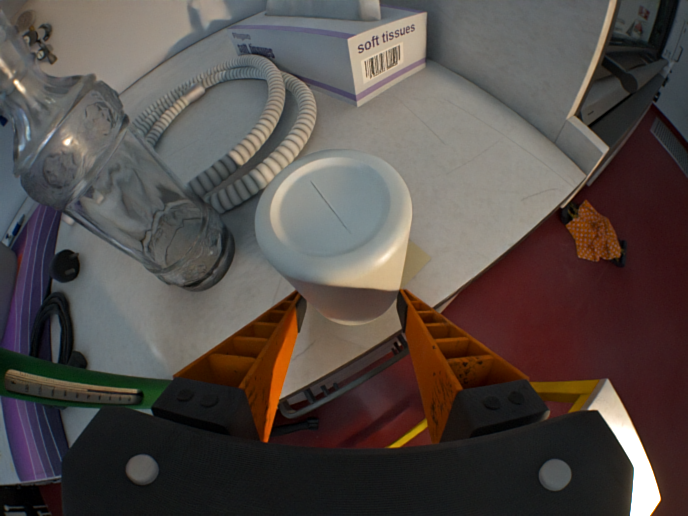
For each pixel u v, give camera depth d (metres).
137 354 0.159
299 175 0.083
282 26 0.199
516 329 0.909
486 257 0.149
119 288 0.186
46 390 0.056
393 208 0.071
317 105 0.232
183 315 0.166
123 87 0.439
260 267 0.170
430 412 0.070
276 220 0.077
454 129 0.194
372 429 0.863
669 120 1.083
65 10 0.164
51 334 0.185
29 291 0.225
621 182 1.050
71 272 0.186
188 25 0.414
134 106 0.361
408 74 0.233
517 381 0.052
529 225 0.151
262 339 0.082
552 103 0.153
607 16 0.053
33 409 0.145
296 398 0.534
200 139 0.245
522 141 0.180
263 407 0.067
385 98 0.222
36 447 0.122
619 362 0.711
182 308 0.168
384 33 0.173
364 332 0.144
